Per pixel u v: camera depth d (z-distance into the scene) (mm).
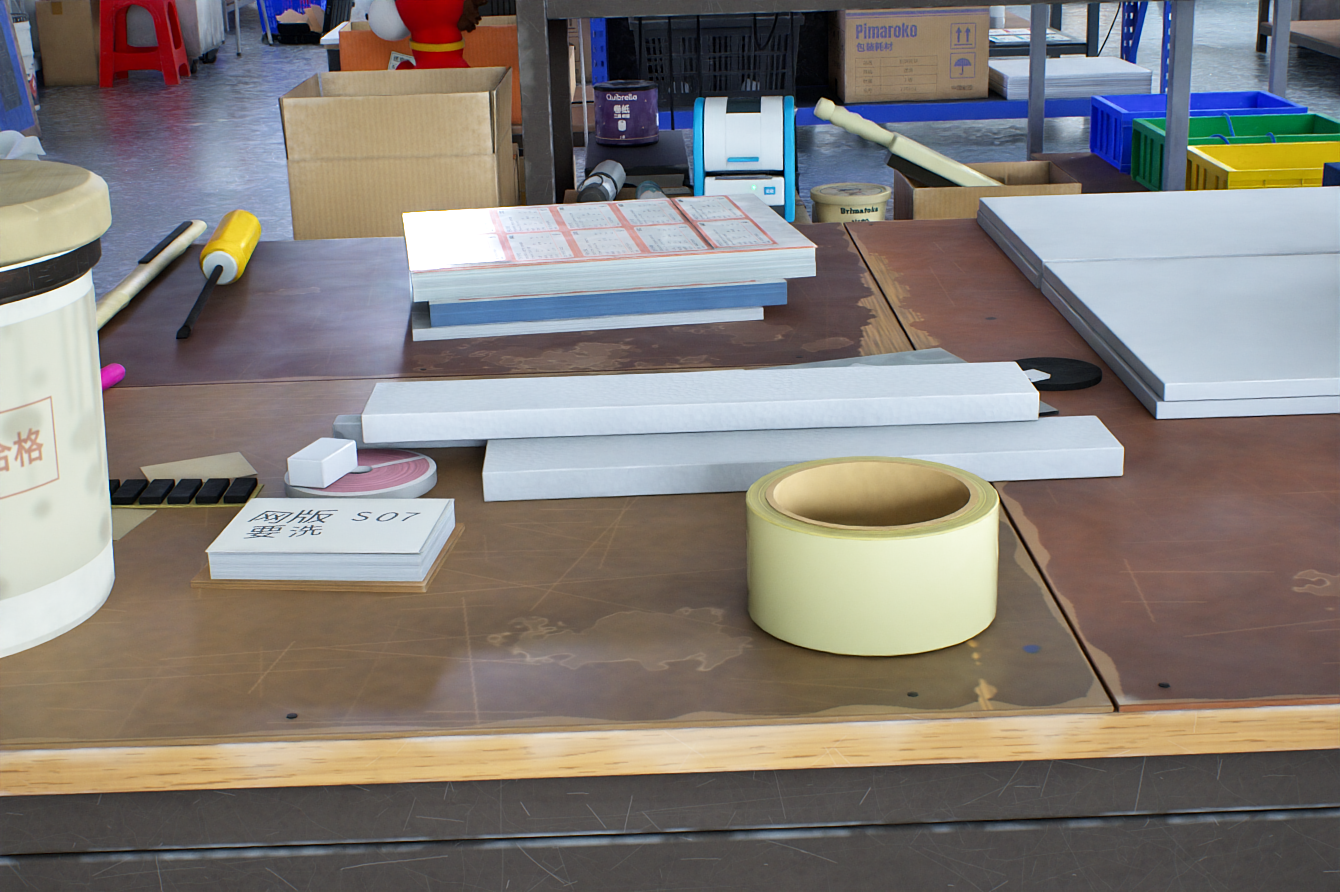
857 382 953
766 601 726
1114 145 5242
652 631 738
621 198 2913
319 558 788
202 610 771
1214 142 4641
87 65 9098
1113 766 704
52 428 726
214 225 5588
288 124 2573
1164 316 1103
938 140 6715
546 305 1190
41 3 9000
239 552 792
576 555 818
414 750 663
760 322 1200
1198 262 1236
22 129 7264
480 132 2577
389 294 1305
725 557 811
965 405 929
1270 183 4208
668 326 1197
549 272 1195
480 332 1184
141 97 8595
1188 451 929
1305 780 708
